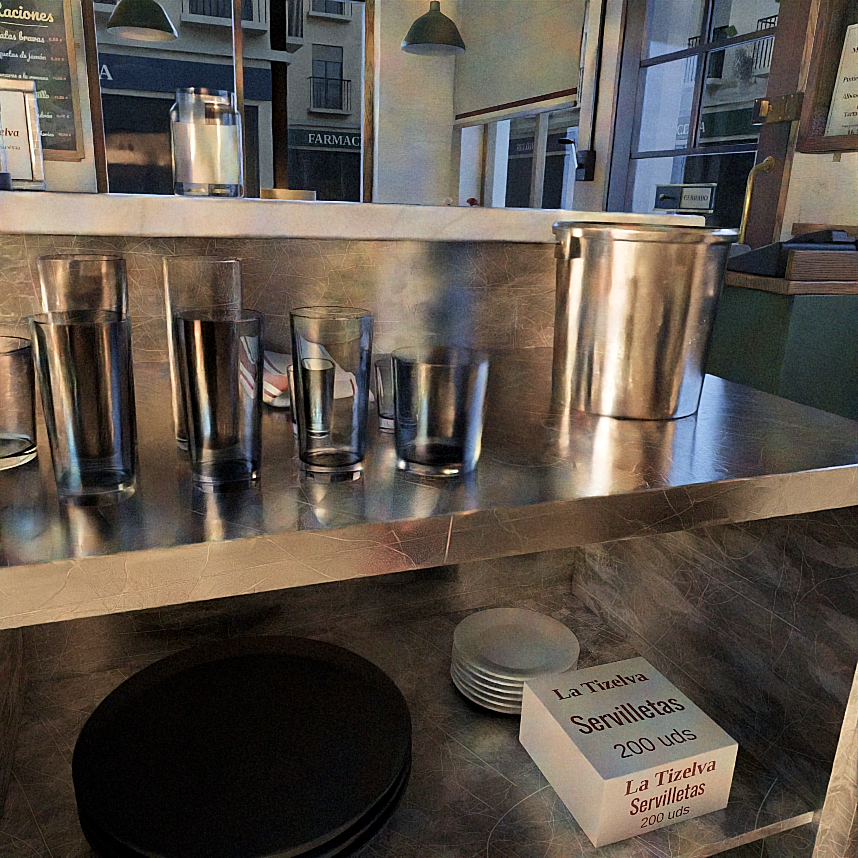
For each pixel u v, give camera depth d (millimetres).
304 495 536
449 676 1039
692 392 771
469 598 1208
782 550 844
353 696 918
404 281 1025
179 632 1046
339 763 808
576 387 783
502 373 947
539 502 540
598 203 3070
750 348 1614
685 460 642
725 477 605
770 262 1557
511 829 788
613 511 566
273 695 913
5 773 813
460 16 4171
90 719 827
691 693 1007
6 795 808
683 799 796
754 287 1566
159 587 455
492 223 893
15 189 914
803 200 2137
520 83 3526
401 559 511
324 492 543
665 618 1048
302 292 980
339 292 997
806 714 829
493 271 1068
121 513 495
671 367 745
